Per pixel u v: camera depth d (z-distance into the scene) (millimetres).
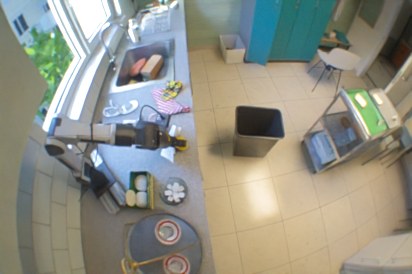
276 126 1432
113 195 651
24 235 222
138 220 591
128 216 608
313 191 1488
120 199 608
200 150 1743
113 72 1056
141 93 944
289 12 1663
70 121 324
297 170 1612
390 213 1186
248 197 1497
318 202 1424
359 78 2419
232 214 1421
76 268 395
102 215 599
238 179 1588
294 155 1697
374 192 1384
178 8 1615
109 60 1023
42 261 241
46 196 407
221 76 2281
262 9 1586
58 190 487
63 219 461
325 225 1292
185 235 577
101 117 864
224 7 2009
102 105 908
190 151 763
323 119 1334
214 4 1952
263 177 1591
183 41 1214
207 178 1597
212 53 2557
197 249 549
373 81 2425
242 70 2348
